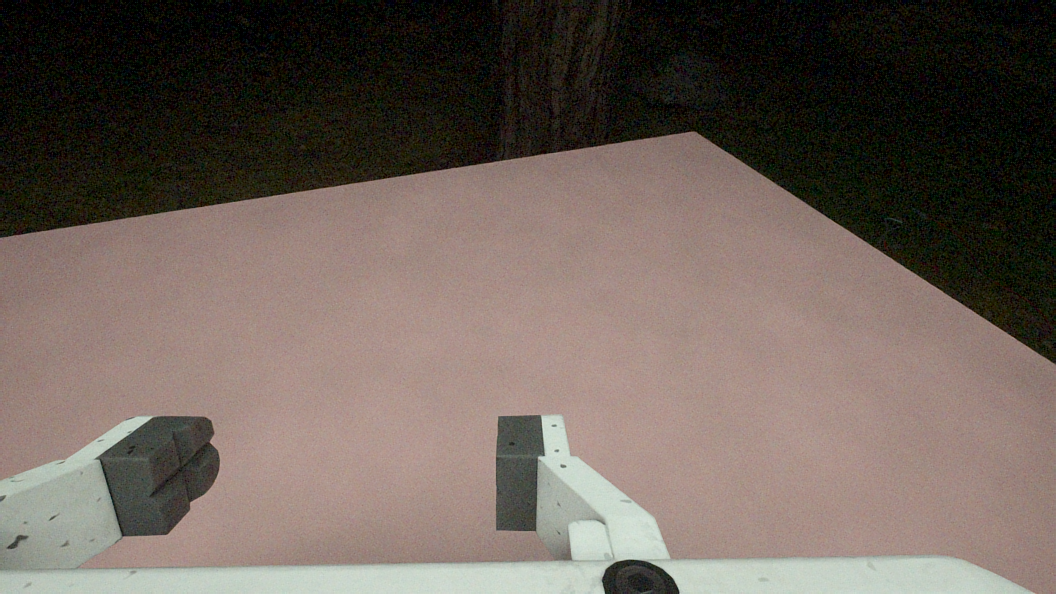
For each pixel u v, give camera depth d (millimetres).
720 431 290
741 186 529
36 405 271
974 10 6810
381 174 2235
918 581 51
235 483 246
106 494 84
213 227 406
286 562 221
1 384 280
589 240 431
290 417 277
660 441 282
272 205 437
